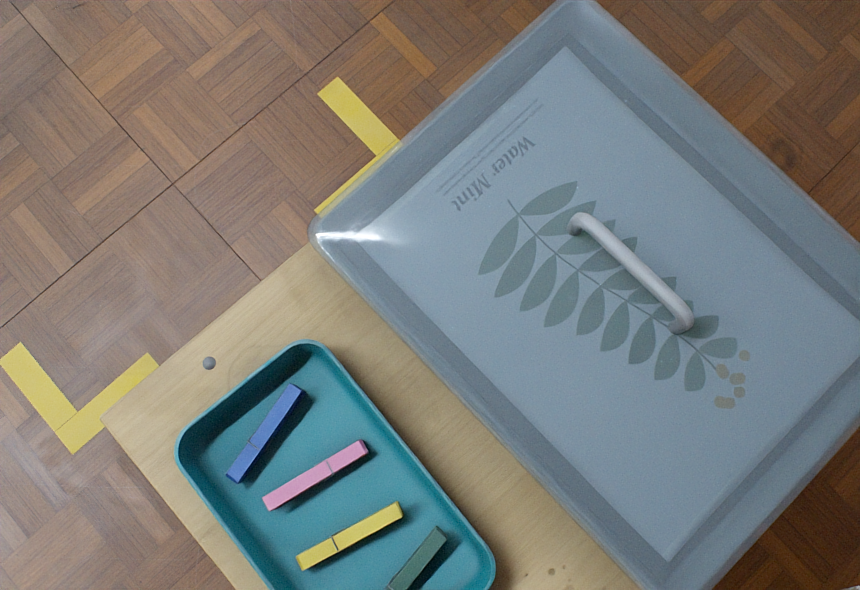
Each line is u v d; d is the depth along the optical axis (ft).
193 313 3.495
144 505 3.331
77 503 3.332
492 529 1.665
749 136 3.657
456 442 1.701
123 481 3.351
